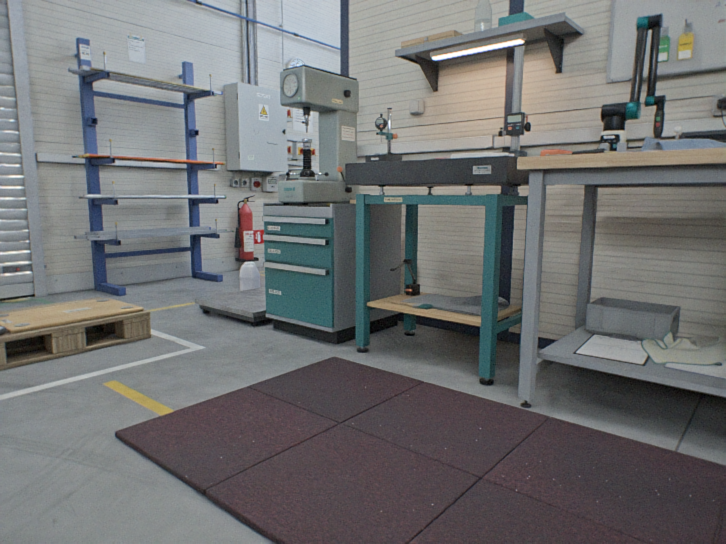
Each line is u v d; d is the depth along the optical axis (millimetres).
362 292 2412
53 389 1979
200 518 1192
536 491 1272
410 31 2817
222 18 4794
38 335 2286
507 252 2594
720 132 1837
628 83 2159
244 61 4984
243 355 2412
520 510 1194
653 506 1212
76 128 3927
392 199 2243
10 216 3608
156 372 2175
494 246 1952
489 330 2005
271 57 5270
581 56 2266
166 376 2127
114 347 2530
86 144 3857
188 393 1945
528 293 1766
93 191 3925
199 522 1177
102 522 1176
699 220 2052
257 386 1965
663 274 2155
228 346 2556
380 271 2795
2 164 3547
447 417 1696
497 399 1901
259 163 5019
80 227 4019
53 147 3819
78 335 2419
